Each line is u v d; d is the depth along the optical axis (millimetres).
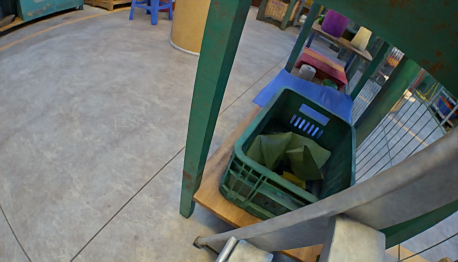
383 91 736
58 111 731
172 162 744
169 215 599
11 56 889
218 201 494
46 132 638
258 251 362
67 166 585
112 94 908
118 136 750
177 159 760
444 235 799
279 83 1037
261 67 1568
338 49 3008
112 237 490
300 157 504
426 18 130
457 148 88
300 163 509
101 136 723
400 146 1392
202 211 642
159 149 768
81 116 757
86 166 615
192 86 1126
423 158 112
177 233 566
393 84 681
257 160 557
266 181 391
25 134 588
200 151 357
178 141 823
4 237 322
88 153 652
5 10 1079
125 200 585
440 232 811
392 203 160
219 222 630
